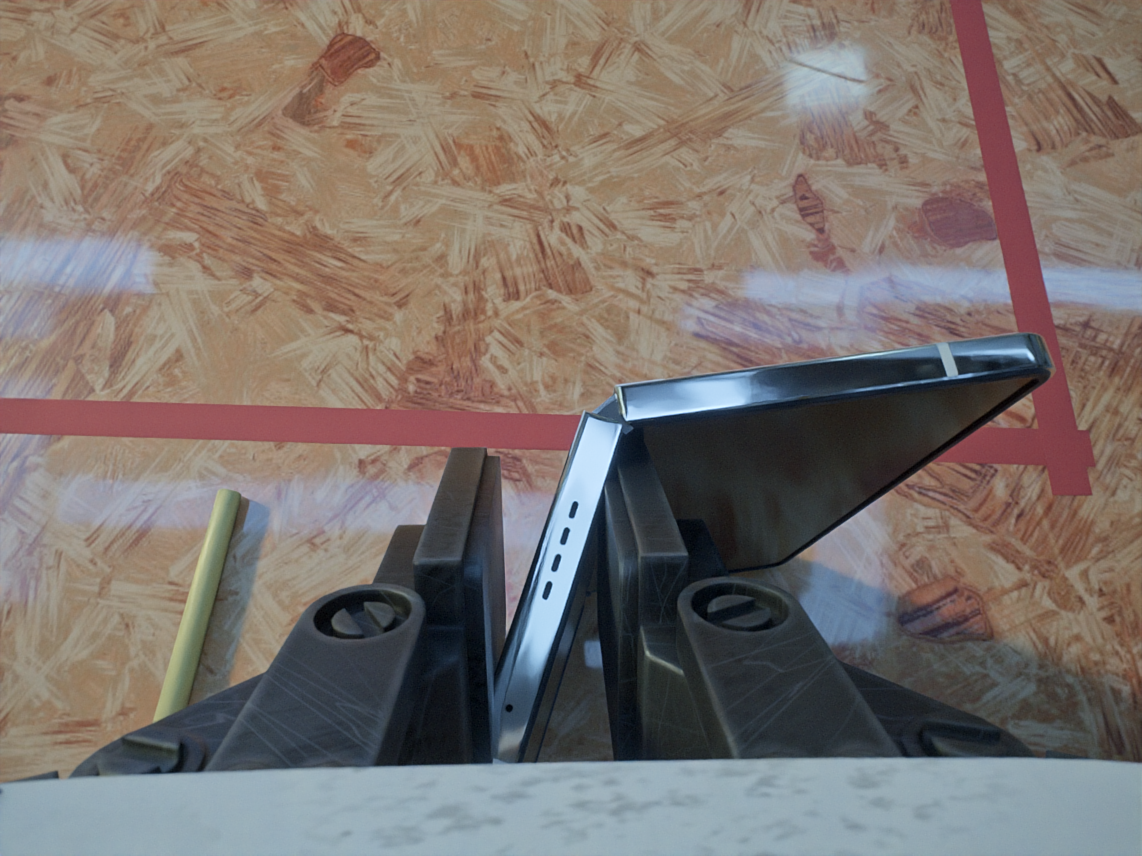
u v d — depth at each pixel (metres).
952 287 0.292
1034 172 0.309
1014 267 0.294
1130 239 0.299
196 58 0.330
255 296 0.292
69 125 0.319
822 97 0.322
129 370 0.282
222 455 0.271
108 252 0.299
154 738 0.065
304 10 0.339
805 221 0.302
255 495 0.267
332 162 0.312
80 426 0.275
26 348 0.286
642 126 0.317
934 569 0.257
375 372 0.282
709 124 0.318
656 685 0.080
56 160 0.313
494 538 0.104
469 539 0.090
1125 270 0.294
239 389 0.280
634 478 0.104
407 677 0.069
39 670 0.248
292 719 0.062
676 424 0.111
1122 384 0.279
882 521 0.262
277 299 0.292
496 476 0.110
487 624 0.090
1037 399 0.276
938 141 0.314
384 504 0.265
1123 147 0.313
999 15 0.336
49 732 0.242
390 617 0.077
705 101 0.321
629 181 0.309
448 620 0.084
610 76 0.326
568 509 0.105
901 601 0.254
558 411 0.276
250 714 0.063
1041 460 0.269
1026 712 0.242
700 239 0.300
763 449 0.131
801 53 0.330
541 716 0.146
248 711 0.063
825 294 0.291
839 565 0.258
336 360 0.283
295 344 0.286
